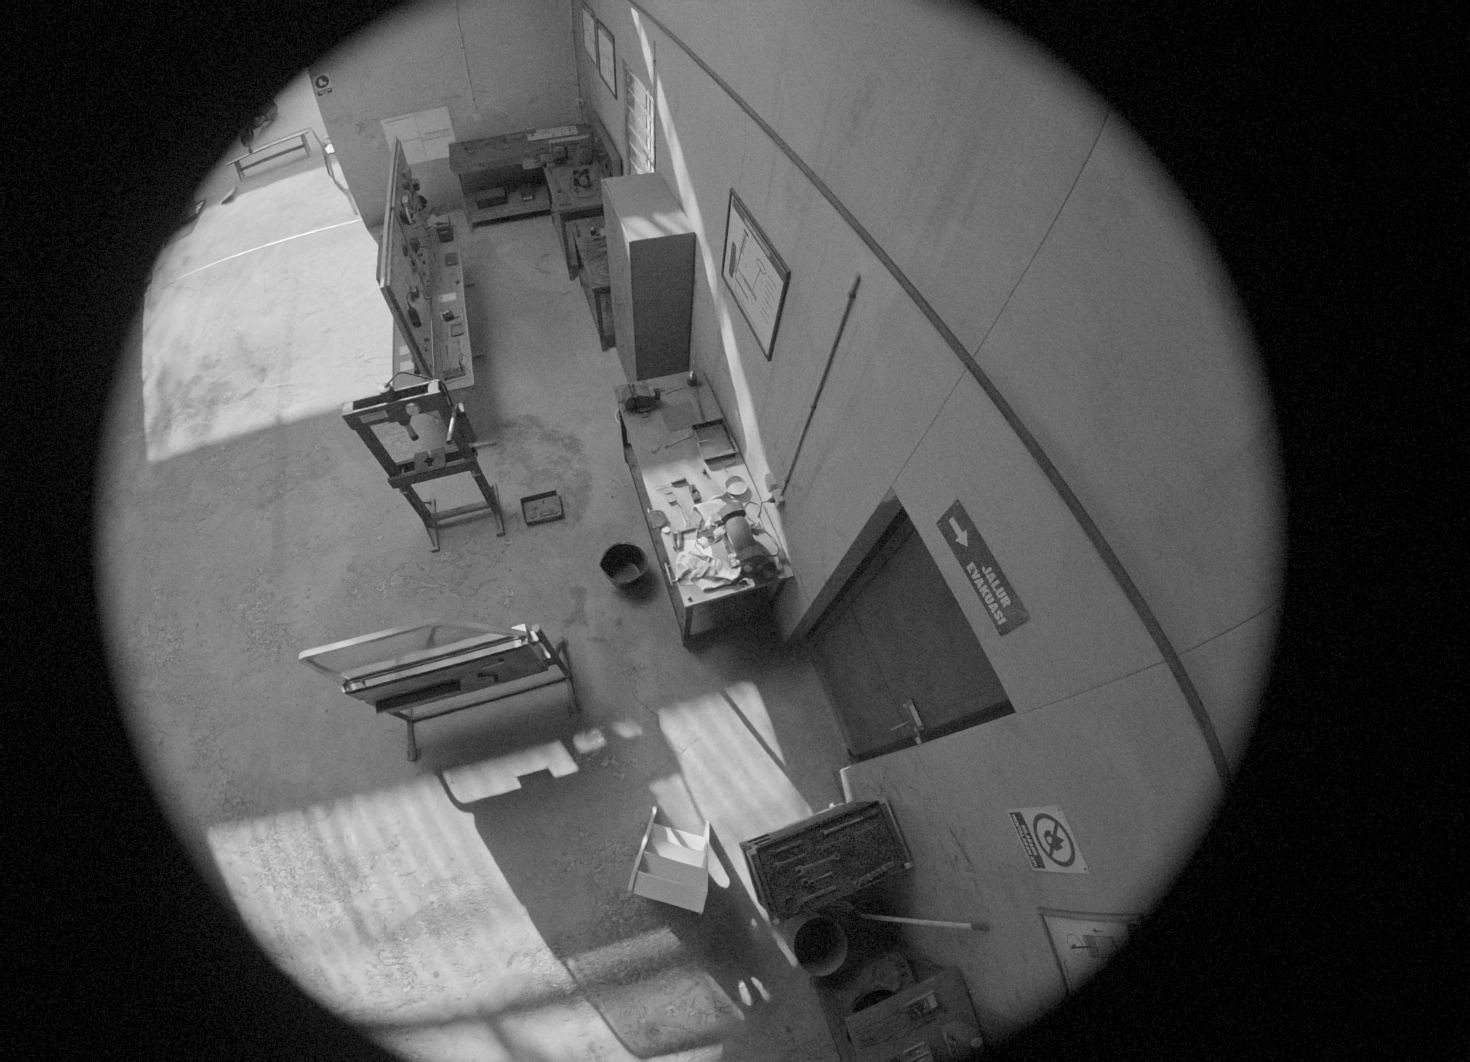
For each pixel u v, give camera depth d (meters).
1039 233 1.083
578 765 3.348
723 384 3.612
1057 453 1.211
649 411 3.705
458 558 4.031
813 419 2.443
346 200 6.622
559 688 3.585
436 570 3.973
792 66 1.782
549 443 4.613
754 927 2.929
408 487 3.650
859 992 2.605
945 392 1.550
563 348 5.205
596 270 4.668
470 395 4.855
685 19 2.527
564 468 4.488
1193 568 0.929
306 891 2.843
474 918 2.873
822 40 1.565
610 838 3.145
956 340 1.406
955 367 1.480
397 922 2.821
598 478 4.452
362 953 2.706
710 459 3.509
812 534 2.780
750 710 3.568
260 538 4.029
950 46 1.105
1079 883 1.376
